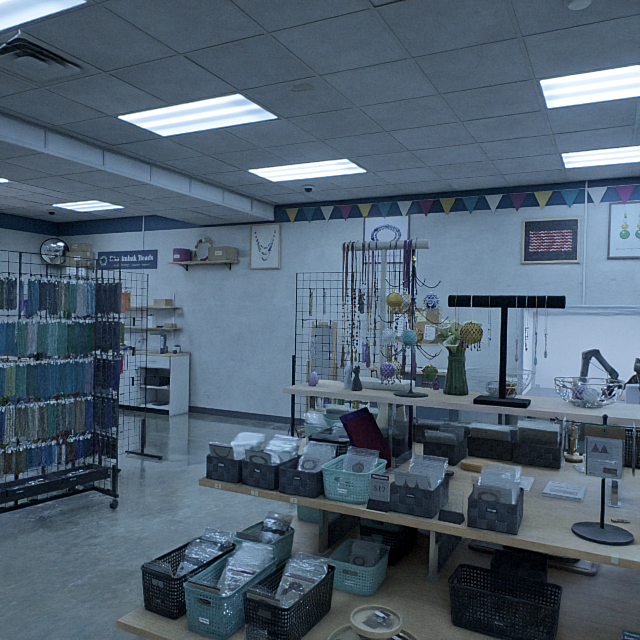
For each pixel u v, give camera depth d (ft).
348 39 10.408
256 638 5.871
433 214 23.136
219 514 14.353
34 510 14.367
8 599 9.957
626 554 5.380
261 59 11.313
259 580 6.490
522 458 8.608
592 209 20.507
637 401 15.320
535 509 6.596
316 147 17.191
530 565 7.528
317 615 6.301
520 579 6.483
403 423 9.429
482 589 6.674
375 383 8.704
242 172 20.450
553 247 21.048
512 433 9.351
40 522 13.570
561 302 7.051
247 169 20.004
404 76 11.960
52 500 14.333
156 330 29.801
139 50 11.016
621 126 14.762
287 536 7.901
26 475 17.358
